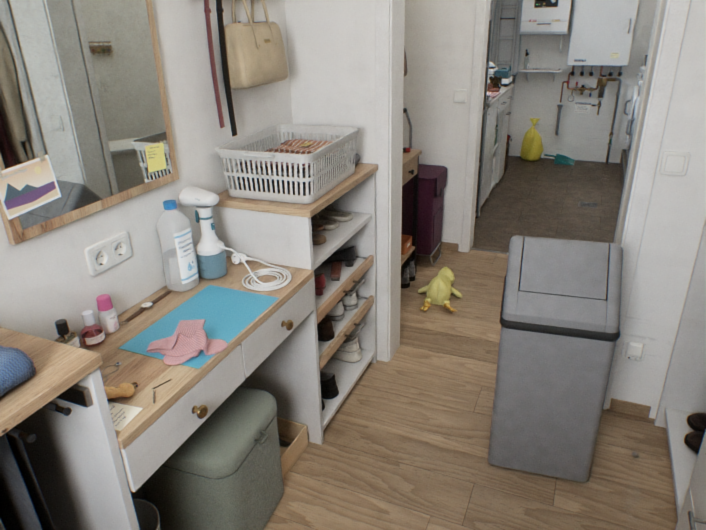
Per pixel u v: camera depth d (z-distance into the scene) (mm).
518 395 1896
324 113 2328
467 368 2628
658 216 1975
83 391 1053
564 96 5936
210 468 1546
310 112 2351
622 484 1969
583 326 1728
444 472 2041
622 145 5899
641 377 2230
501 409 1939
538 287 1787
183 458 1573
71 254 1442
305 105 2348
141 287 1695
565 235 4123
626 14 5259
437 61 3466
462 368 2629
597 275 1755
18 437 970
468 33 3333
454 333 2915
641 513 1855
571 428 1887
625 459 2077
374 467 2072
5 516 1097
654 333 2142
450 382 2533
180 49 1705
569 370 1802
